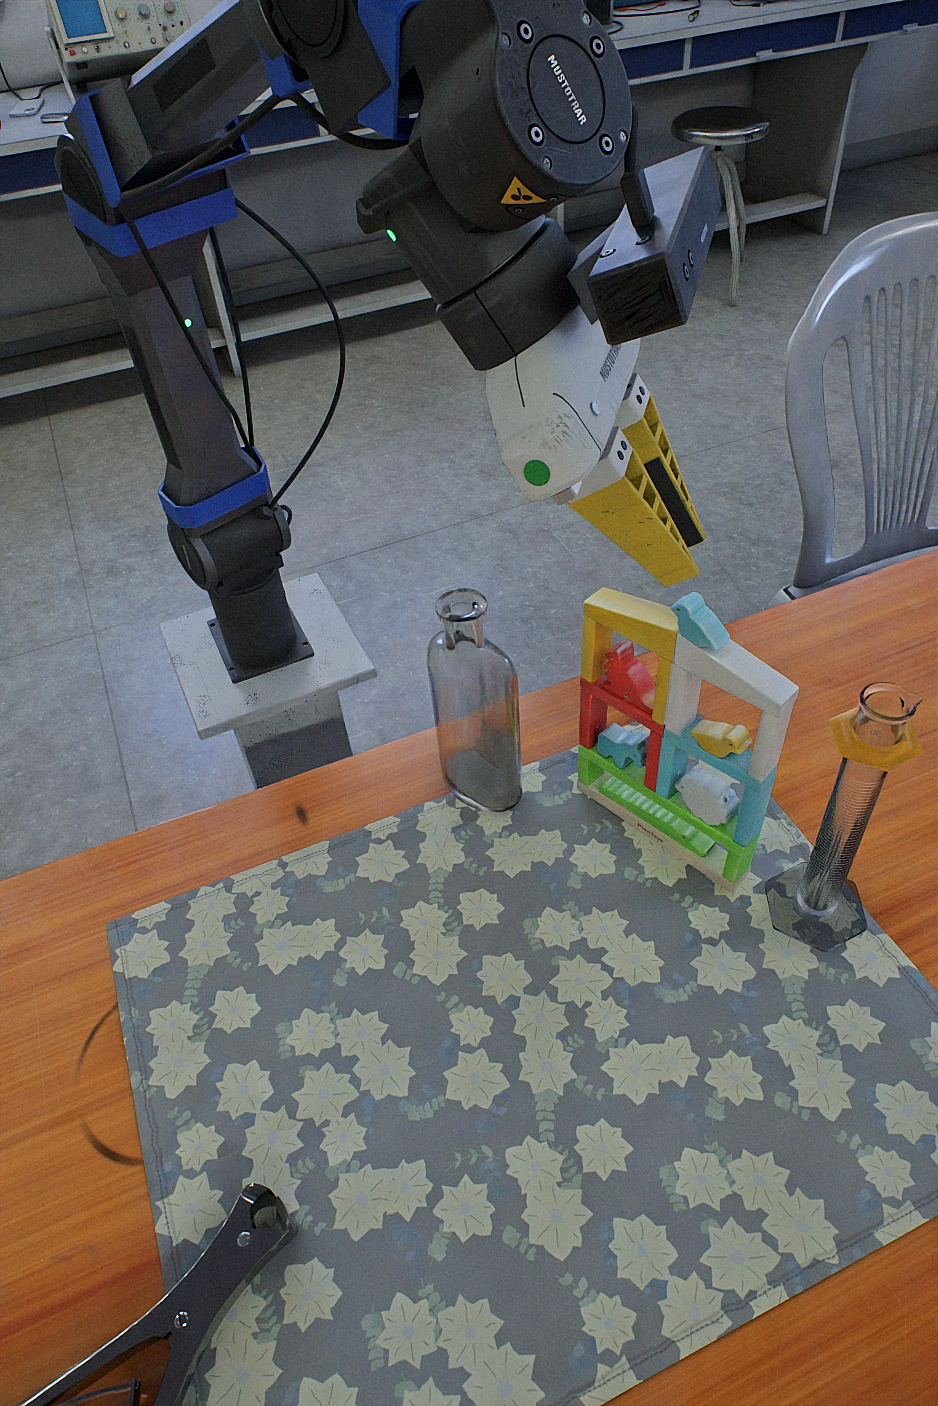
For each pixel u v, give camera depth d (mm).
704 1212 506
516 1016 591
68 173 548
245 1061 581
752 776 564
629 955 617
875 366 1258
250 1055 583
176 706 1903
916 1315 469
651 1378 457
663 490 457
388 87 338
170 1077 576
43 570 2264
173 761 1797
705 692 784
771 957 610
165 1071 579
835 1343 463
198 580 775
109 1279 501
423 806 714
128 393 2898
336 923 647
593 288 326
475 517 2314
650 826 675
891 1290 477
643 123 3493
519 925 637
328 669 843
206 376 681
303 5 342
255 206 3146
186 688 836
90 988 624
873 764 497
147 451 2639
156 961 634
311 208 3220
